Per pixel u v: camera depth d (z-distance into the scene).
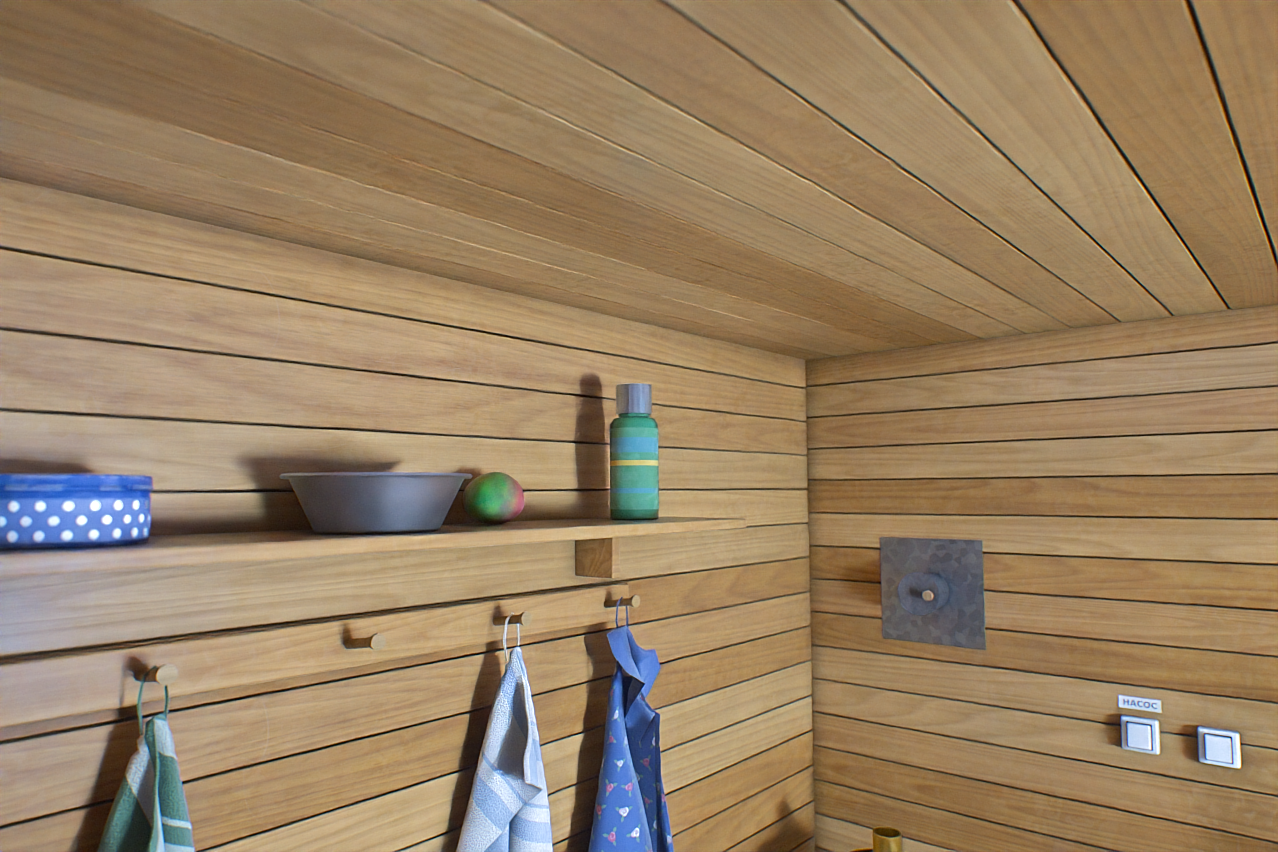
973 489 2.033
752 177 0.975
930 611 2.006
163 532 1.067
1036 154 0.910
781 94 0.770
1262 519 1.660
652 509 1.539
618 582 1.716
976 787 1.987
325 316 1.255
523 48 0.687
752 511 2.107
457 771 1.393
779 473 2.215
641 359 1.814
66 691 0.961
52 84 0.739
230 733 1.115
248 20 0.642
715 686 1.947
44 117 0.804
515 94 0.767
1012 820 1.930
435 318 1.406
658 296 1.573
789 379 2.282
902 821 2.099
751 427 2.125
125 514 0.857
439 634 1.356
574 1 0.621
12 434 0.951
